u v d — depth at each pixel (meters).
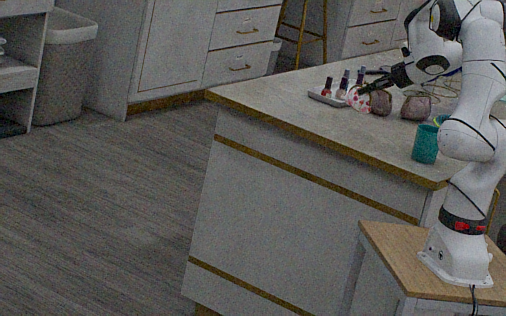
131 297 4.498
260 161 4.153
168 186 5.538
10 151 5.531
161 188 5.500
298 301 4.163
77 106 6.056
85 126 6.020
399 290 3.306
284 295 4.188
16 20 5.695
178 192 5.498
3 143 5.601
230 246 4.270
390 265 3.381
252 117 4.142
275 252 4.179
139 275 4.673
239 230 4.240
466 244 3.381
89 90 6.256
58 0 6.268
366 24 7.867
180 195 5.471
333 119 4.153
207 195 4.286
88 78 6.248
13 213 4.944
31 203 5.067
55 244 4.767
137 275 4.669
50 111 5.895
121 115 6.177
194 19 6.342
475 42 3.357
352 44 7.809
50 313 4.268
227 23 6.597
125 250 4.846
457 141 3.299
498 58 3.351
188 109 6.578
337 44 7.748
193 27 6.359
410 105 4.292
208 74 6.617
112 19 6.113
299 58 7.342
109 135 5.974
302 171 4.074
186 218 5.253
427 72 3.870
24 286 4.407
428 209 3.868
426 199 3.866
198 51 6.469
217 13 6.489
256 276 4.234
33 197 5.126
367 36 7.935
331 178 4.024
